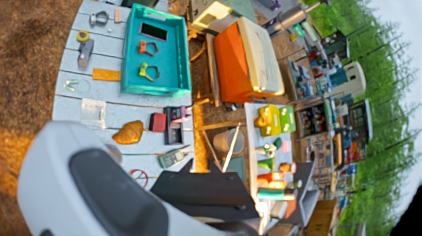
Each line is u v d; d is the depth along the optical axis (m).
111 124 0.565
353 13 13.197
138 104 0.658
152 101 0.699
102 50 0.636
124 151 0.557
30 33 0.898
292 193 0.631
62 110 0.466
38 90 0.871
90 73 0.577
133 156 0.569
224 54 1.416
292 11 1.955
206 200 0.087
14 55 0.759
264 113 1.022
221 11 1.439
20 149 0.615
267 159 0.852
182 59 0.786
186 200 0.086
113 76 0.618
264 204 0.763
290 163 1.140
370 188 6.508
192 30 1.659
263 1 4.017
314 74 2.554
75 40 0.570
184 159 0.651
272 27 2.193
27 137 0.697
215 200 0.086
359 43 11.802
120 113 0.602
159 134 0.665
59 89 0.480
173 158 0.624
